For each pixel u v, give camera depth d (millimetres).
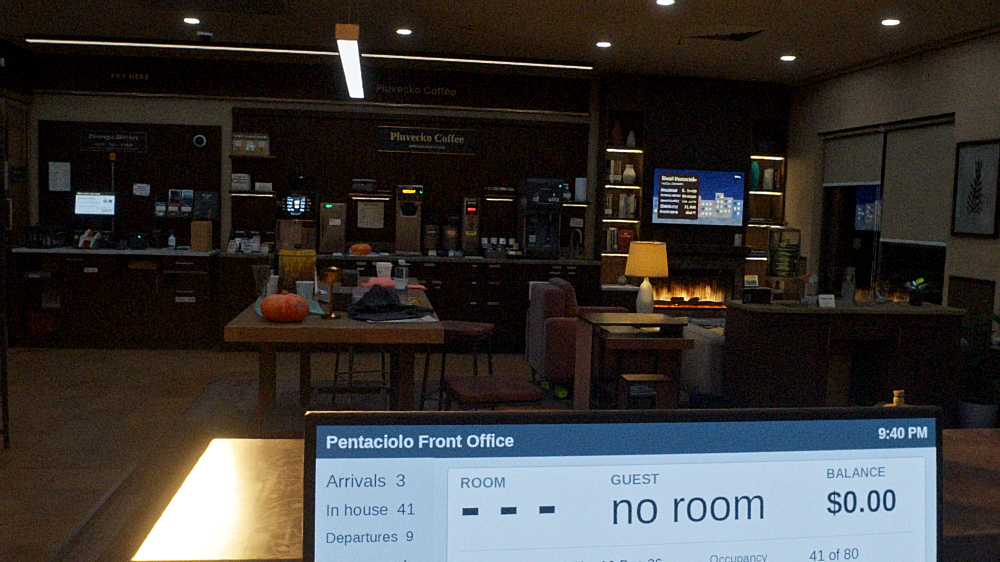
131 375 6378
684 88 8298
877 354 5097
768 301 5035
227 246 7496
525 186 7915
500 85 8275
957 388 5571
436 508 582
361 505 574
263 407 2921
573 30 6359
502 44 7002
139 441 4652
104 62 7685
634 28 6209
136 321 7415
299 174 7756
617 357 5436
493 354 7876
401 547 577
